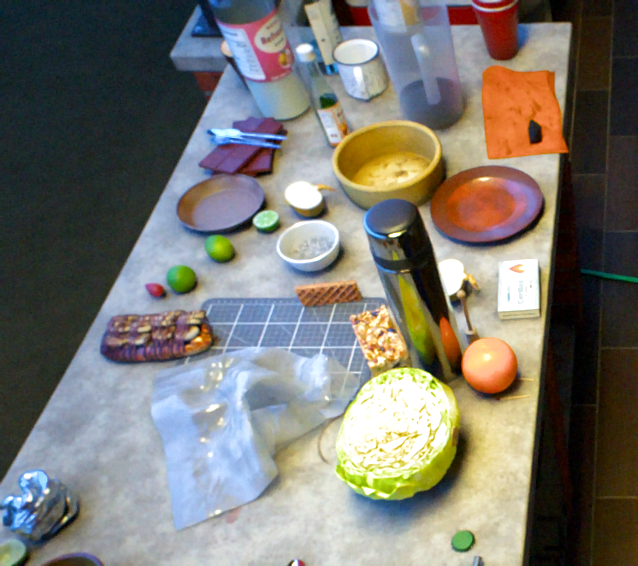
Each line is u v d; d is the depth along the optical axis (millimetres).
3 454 2333
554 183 1513
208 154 1569
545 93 1678
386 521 1111
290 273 1410
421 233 1023
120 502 1157
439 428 1090
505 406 1214
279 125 1612
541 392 1263
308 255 1402
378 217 1010
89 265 2768
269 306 1362
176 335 1286
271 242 1459
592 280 2598
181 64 1917
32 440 1230
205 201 1528
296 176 1565
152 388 1275
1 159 3120
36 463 1205
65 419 1249
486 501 1119
